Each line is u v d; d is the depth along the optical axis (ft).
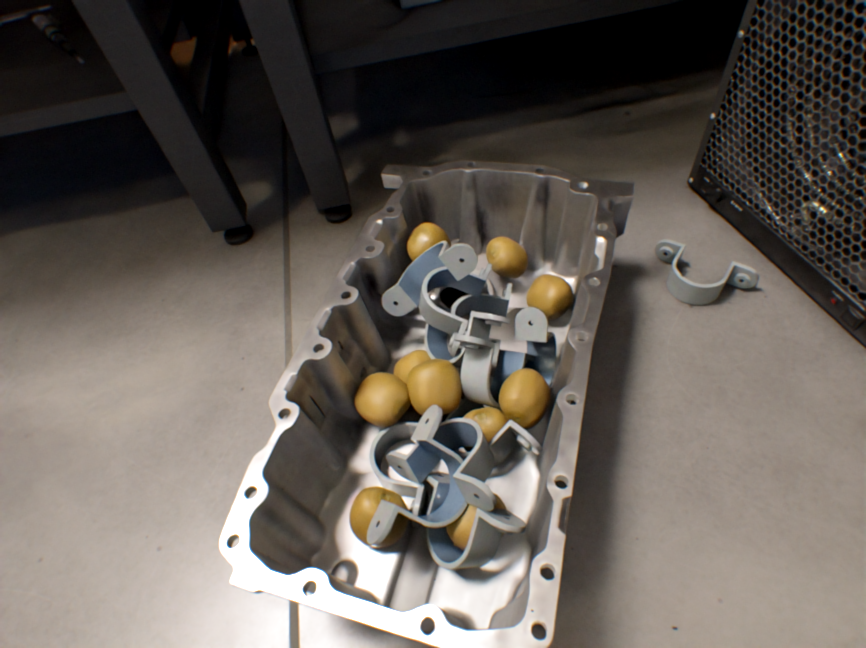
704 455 1.484
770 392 1.586
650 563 1.323
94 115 1.878
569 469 1.097
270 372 1.818
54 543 1.507
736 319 1.766
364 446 1.562
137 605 1.379
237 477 1.581
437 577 1.336
